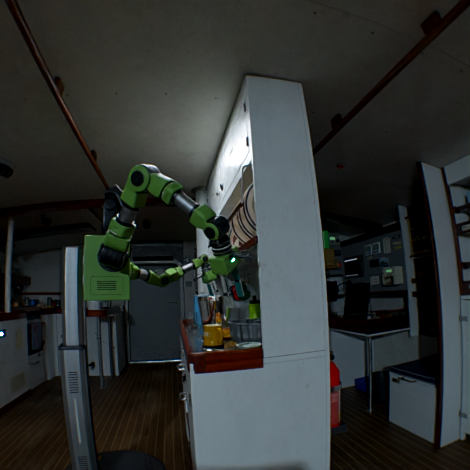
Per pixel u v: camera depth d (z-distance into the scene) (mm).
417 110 1262
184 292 4892
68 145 1606
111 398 2869
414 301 2436
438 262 1649
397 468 1371
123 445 1866
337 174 2128
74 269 1176
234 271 1022
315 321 1027
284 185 1081
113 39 897
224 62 1070
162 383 3485
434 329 2311
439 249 1666
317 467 944
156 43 945
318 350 1013
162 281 1713
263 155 1084
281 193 1074
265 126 1106
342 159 1887
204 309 1638
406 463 1400
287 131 1122
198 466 868
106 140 1618
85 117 1359
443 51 874
